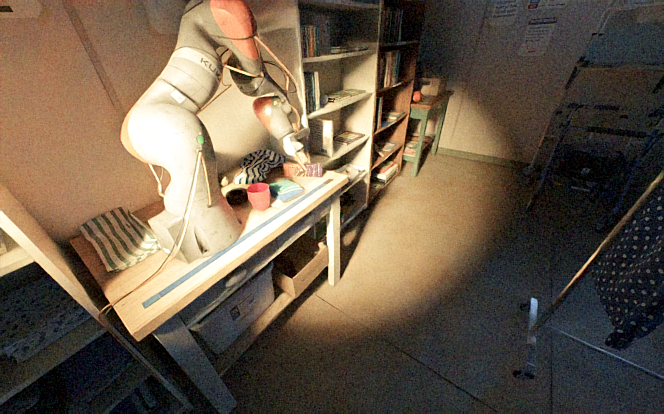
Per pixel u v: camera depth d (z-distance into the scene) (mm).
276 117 1072
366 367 1218
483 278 1628
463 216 2187
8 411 668
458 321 1393
